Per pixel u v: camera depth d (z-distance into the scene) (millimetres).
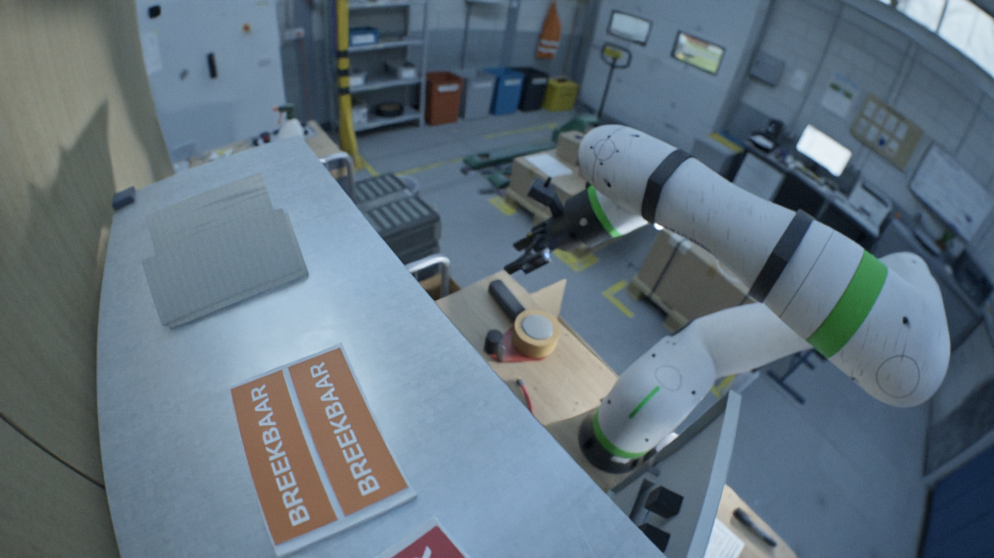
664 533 347
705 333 643
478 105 4083
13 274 122
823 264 293
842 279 279
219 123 2330
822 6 2274
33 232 154
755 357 562
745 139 3705
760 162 3111
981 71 1174
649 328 2236
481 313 955
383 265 299
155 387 191
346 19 2312
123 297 233
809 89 2837
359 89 3131
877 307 253
